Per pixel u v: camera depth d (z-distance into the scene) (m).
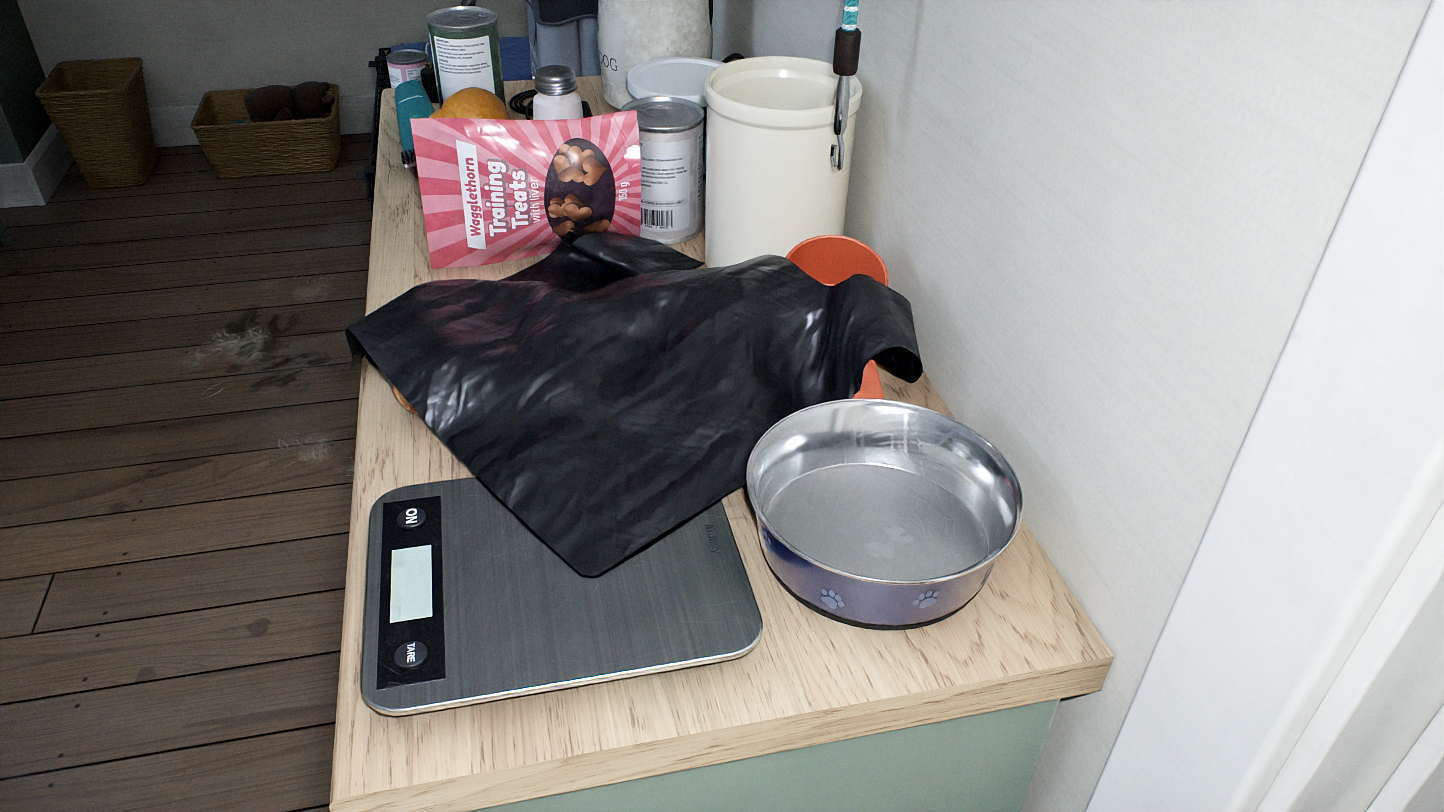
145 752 1.469
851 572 0.605
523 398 0.678
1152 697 0.511
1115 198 0.518
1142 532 0.530
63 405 2.103
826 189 0.815
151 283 2.489
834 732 0.550
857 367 0.693
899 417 0.663
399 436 0.707
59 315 2.369
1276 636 0.420
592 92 1.226
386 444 0.700
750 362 0.706
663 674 0.551
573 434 0.656
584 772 0.522
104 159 2.835
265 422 2.071
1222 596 0.450
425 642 0.540
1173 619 0.487
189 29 2.956
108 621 1.657
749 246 0.838
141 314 2.379
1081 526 0.588
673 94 1.020
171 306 2.409
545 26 1.630
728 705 0.536
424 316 0.730
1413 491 0.347
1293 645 0.411
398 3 3.038
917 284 0.777
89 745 1.476
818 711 0.535
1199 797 0.483
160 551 1.782
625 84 1.143
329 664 1.598
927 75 0.716
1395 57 0.352
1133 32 0.489
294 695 1.551
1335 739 0.417
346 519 1.854
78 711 1.521
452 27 1.067
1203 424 0.473
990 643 0.572
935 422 0.653
